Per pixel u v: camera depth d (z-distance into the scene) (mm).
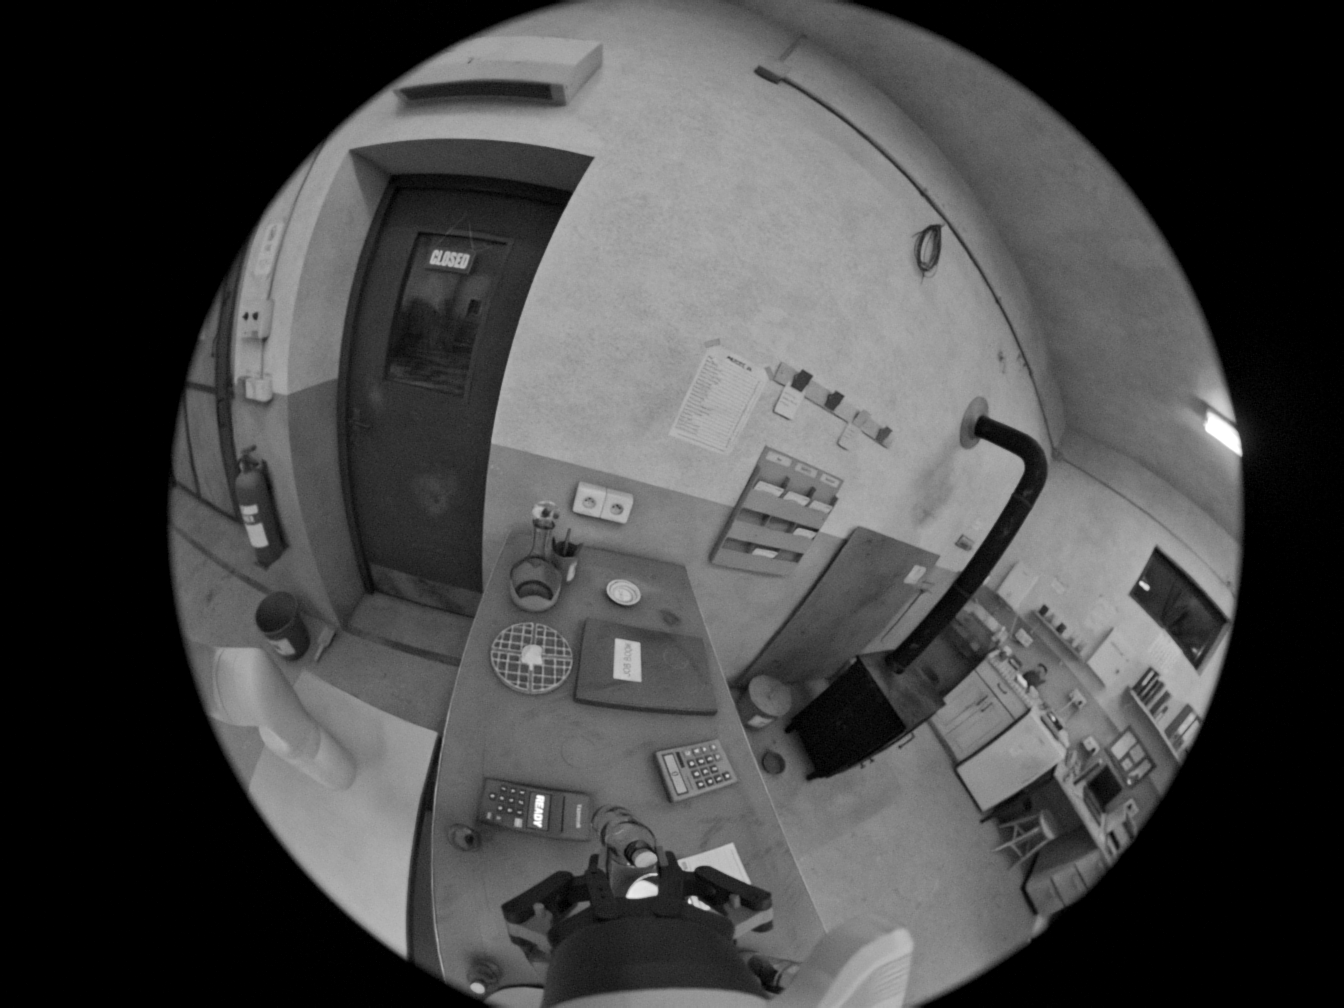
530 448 787
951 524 1587
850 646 1923
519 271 736
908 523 1426
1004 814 1014
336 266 337
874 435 1066
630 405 808
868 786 1347
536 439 780
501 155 365
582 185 454
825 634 1701
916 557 1576
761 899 75
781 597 1422
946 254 717
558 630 652
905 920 479
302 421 480
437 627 1237
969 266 751
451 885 129
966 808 1180
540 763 382
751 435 951
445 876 137
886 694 1136
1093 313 548
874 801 1246
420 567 1163
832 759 1242
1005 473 1541
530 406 729
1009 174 323
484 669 478
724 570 1224
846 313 801
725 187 533
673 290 672
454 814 231
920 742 1776
